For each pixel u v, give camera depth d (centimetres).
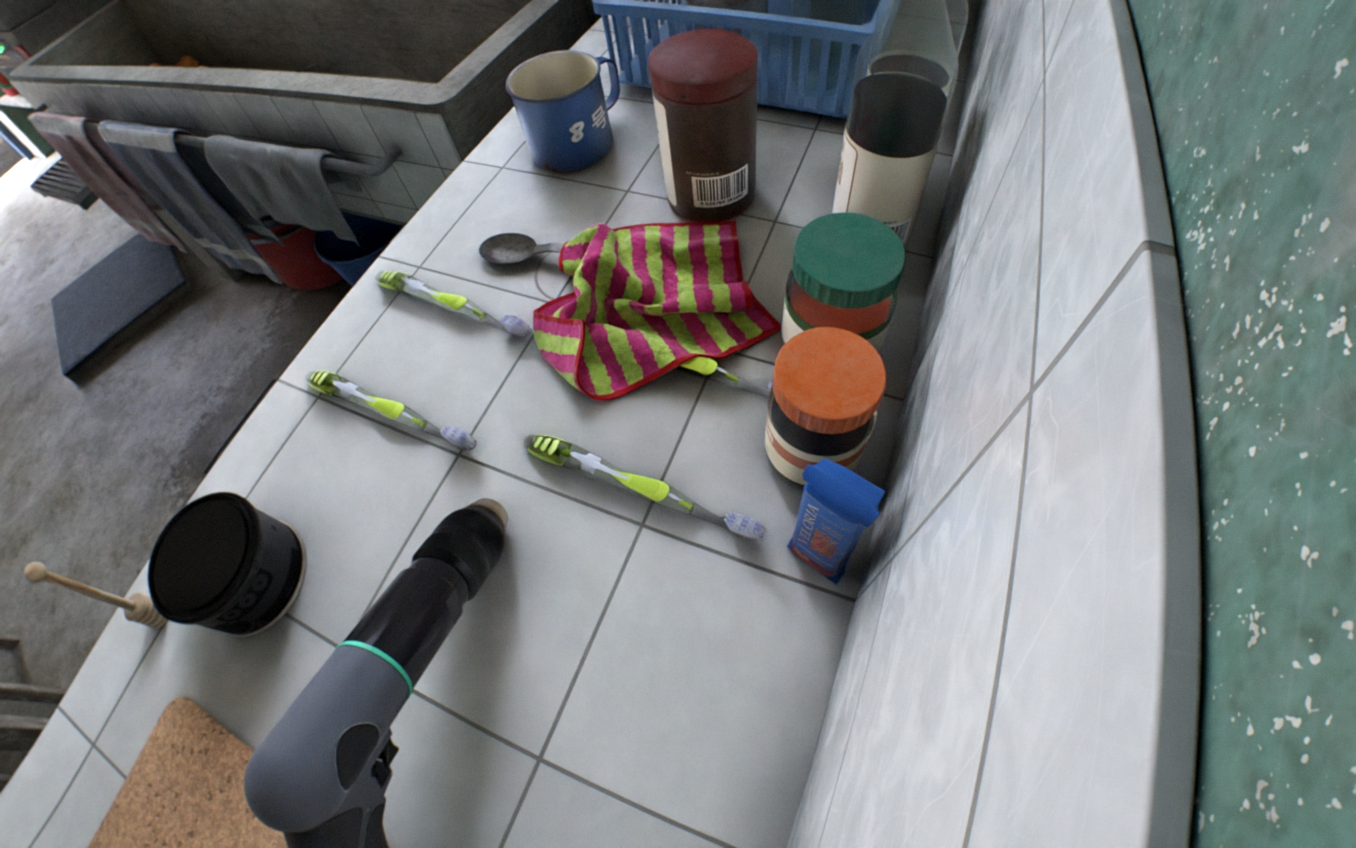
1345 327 5.0
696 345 44.9
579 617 34.9
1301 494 5.1
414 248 54.0
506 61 75.7
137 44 128.3
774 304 47.1
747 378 43.5
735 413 41.9
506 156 60.7
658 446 40.9
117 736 31.3
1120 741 5.9
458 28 98.3
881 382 30.8
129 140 90.9
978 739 9.9
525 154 60.6
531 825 28.9
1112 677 6.5
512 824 28.9
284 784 19.3
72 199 148.1
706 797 29.3
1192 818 5.1
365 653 24.9
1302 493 5.1
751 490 38.7
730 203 51.1
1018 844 7.1
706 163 47.0
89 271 175.0
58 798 29.0
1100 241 11.2
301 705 22.2
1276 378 6.0
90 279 172.5
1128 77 11.9
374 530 38.8
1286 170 6.5
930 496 21.8
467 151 75.0
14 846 27.5
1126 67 12.1
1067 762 6.8
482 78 72.5
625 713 31.8
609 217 54.1
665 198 55.0
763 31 53.4
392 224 156.5
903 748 14.4
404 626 26.9
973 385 19.9
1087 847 5.7
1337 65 5.7
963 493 17.0
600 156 58.3
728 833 28.2
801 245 36.1
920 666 15.6
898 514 28.2
